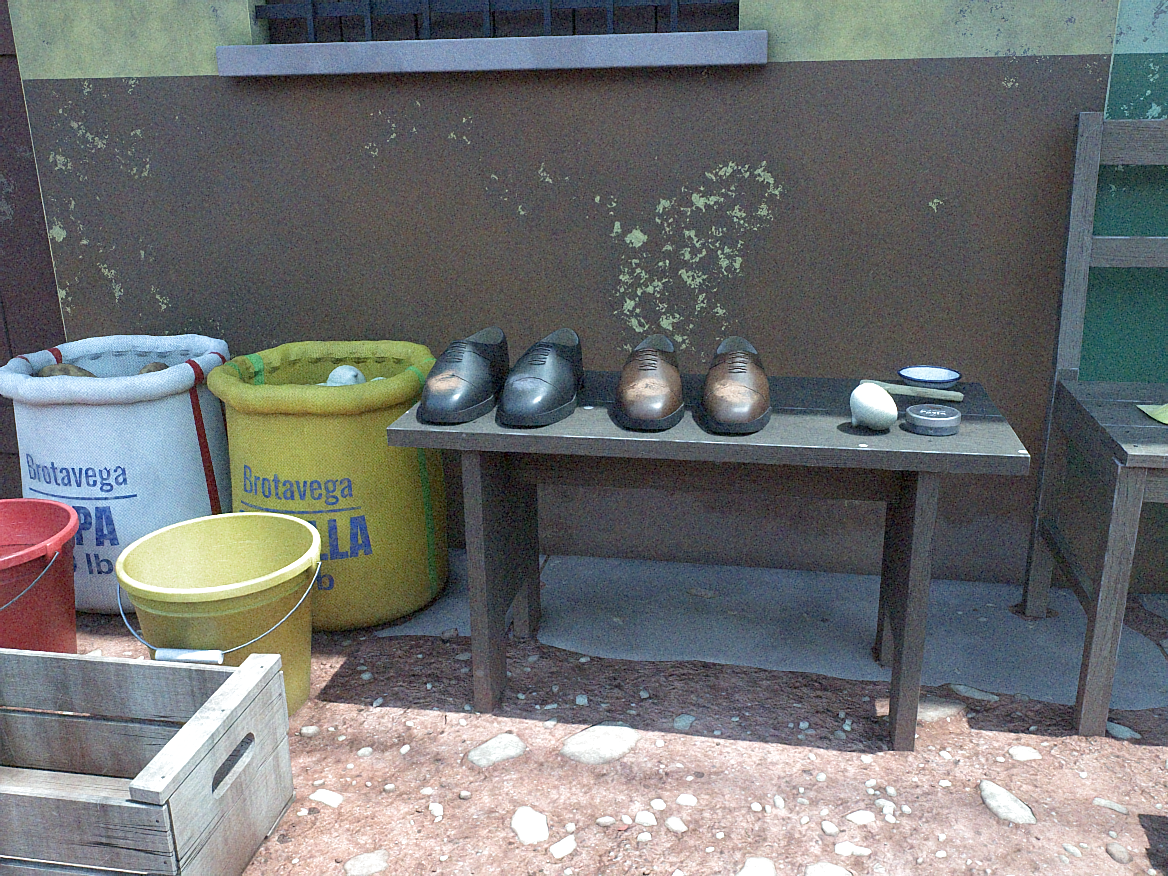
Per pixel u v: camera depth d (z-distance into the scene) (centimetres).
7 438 237.8
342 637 181.9
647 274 192.2
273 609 149.1
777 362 192.6
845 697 161.4
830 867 125.1
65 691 140.0
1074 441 162.0
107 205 208.7
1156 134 162.8
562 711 158.9
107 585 185.9
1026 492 191.0
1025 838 130.6
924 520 136.2
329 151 196.3
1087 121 163.6
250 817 126.9
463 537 216.3
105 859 111.5
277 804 134.1
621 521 208.6
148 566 159.7
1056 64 168.9
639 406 141.1
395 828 133.8
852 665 170.1
